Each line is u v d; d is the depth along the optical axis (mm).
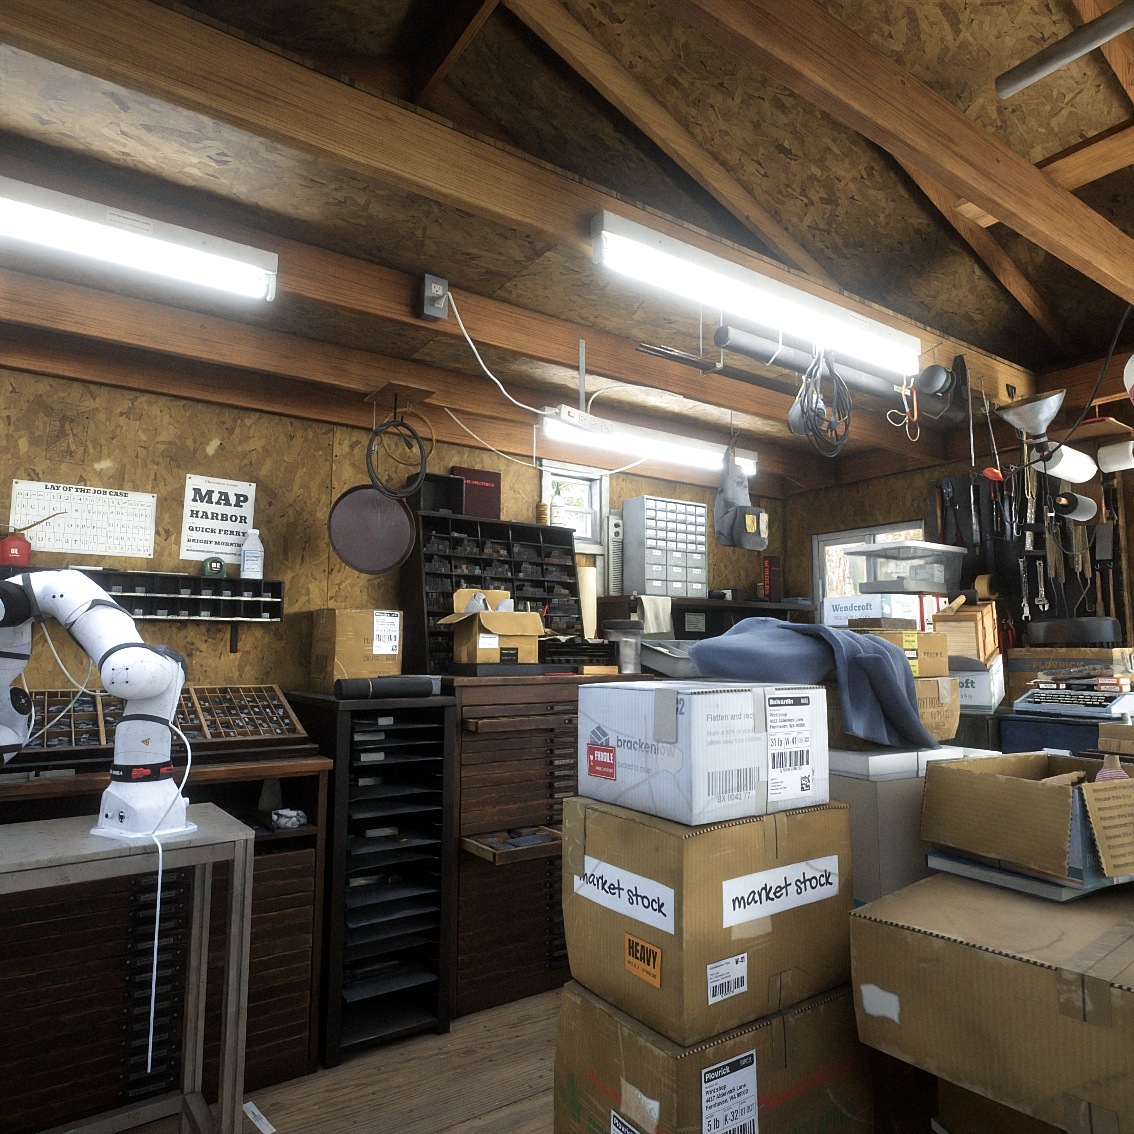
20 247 2008
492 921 2636
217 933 2091
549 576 3278
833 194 2944
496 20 2709
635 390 3094
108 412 2579
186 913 2053
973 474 3567
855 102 1278
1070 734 2343
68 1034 1887
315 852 2263
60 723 2184
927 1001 930
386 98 1466
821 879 1155
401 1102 2063
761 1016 1065
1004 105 2448
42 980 1866
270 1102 2060
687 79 2694
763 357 2150
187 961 1903
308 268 1975
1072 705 2430
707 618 4065
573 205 1704
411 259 2062
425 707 2673
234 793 2550
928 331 2513
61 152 1623
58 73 1400
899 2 2269
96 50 1189
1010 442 3426
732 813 1073
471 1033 2435
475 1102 2064
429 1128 1951
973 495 3465
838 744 1436
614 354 2538
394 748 2650
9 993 1834
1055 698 2511
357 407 3036
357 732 2551
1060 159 1633
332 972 2253
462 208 1576
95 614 1695
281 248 1940
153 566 2617
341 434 3029
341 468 3018
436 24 2777
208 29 1288
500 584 3121
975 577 3530
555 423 3110
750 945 1056
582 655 3219
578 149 3114
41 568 2361
